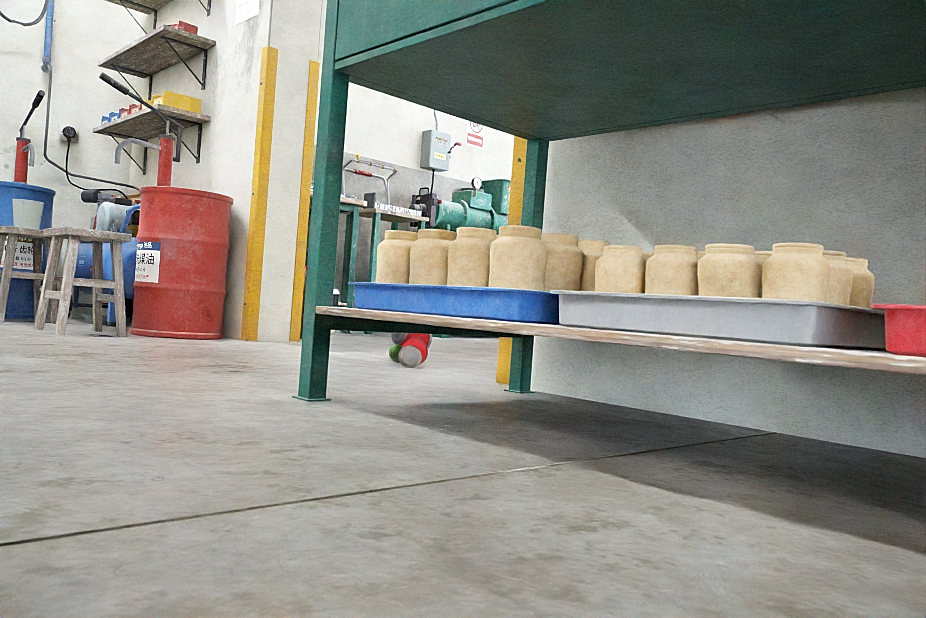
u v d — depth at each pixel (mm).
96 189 3688
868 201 1338
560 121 1629
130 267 3273
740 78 1265
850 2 948
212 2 3385
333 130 1392
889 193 1314
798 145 1434
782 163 1455
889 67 1163
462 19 1141
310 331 1394
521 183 1947
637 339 879
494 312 1133
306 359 1399
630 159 1710
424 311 1253
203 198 2869
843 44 1085
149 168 3838
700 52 1159
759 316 833
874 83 1240
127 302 3784
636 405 1667
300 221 3128
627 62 1228
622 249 1039
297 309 3143
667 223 1633
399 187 5332
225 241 2983
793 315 805
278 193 3054
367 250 5168
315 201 1404
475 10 1110
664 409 1615
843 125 1376
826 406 1373
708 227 1562
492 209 5296
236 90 3168
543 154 1812
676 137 1627
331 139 1390
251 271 2986
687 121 1609
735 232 1518
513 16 1073
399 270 1361
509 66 1292
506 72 1325
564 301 1034
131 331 2888
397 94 1515
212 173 3297
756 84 1289
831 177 1387
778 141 1463
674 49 1154
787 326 811
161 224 2830
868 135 1344
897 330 732
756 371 1472
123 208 3484
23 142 3408
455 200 5173
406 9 1231
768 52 1138
